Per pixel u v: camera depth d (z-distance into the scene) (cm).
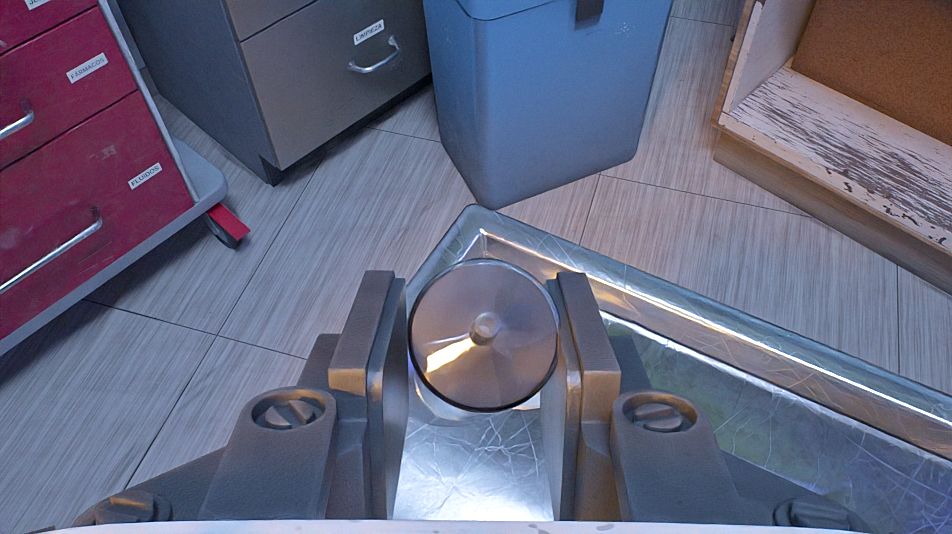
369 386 10.6
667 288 38.4
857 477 34.0
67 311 147.6
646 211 159.6
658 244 154.3
